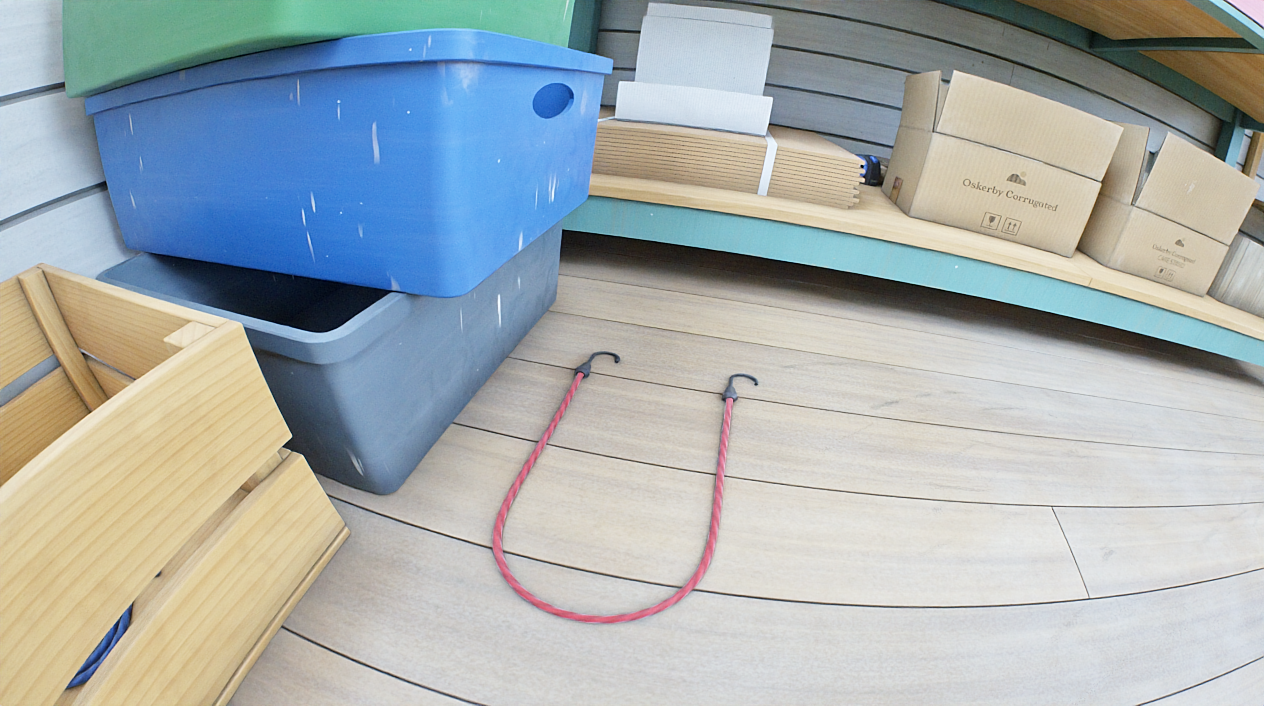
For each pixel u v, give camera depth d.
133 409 0.126
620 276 0.723
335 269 0.275
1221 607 0.186
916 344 0.614
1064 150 0.536
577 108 0.382
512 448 0.385
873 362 0.564
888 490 0.369
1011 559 0.291
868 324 0.655
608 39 1.105
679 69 0.799
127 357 0.222
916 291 0.796
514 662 0.218
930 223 0.653
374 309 0.258
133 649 0.100
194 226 0.276
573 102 0.367
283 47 0.188
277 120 0.220
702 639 0.244
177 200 0.265
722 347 0.564
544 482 0.356
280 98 0.211
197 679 0.129
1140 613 0.214
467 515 0.316
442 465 0.357
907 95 0.711
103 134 0.239
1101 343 0.687
